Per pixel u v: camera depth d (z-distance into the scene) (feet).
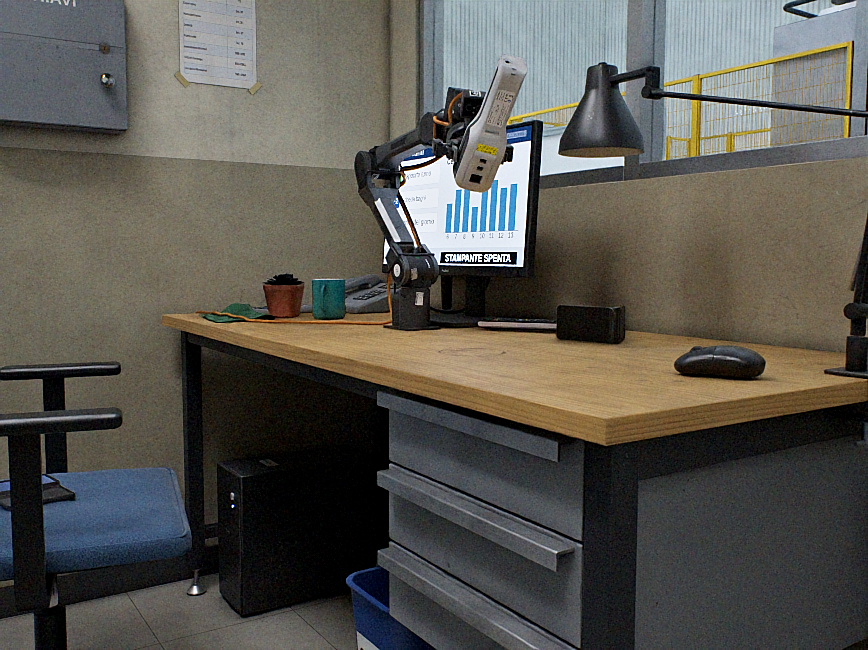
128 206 6.921
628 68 5.587
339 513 7.014
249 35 7.375
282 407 7.809
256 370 7.641
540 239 6.357
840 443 3.729
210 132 7.253
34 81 6.222
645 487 3.043
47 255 6.609
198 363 6.941
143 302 7.043
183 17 7.050
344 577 7.085
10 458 3.750
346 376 4.413
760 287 4.745
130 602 6.927
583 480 2.875
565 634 2.985
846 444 3.756
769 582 3.507
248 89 7.412
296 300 6.632
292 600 6.831
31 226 6.531
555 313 6.248
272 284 6.659
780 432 3.271
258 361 5.507
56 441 5.510
